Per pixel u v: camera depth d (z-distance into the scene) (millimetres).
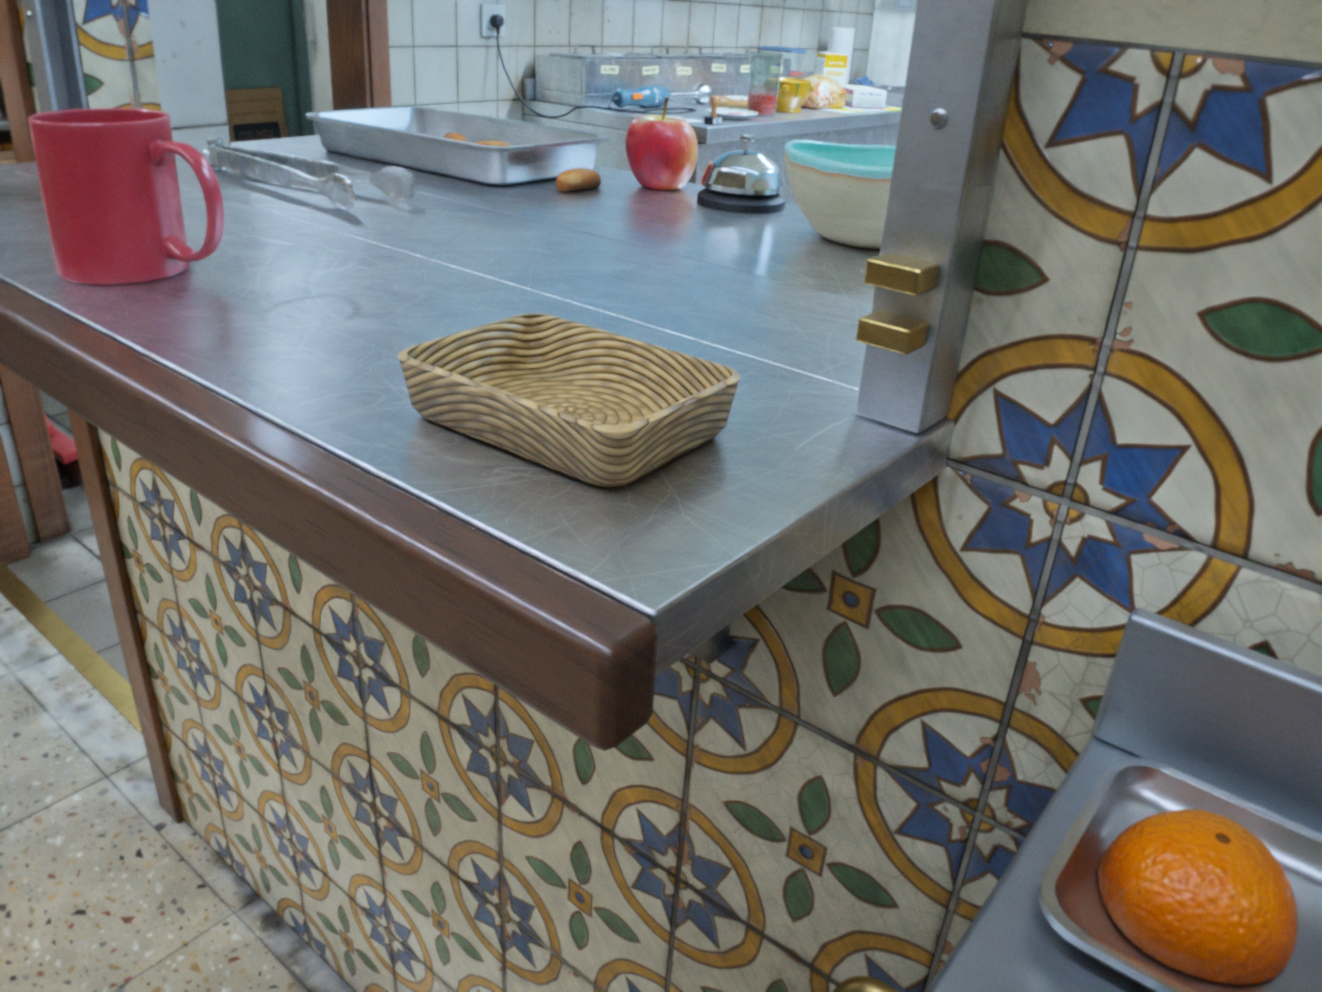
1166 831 362
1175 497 429
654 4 3250
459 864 971
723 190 913
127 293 590
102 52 961
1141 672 437
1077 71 399
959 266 434
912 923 609
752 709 639
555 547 350
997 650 510
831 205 779
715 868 716
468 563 336
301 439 418
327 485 381
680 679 674
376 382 481
